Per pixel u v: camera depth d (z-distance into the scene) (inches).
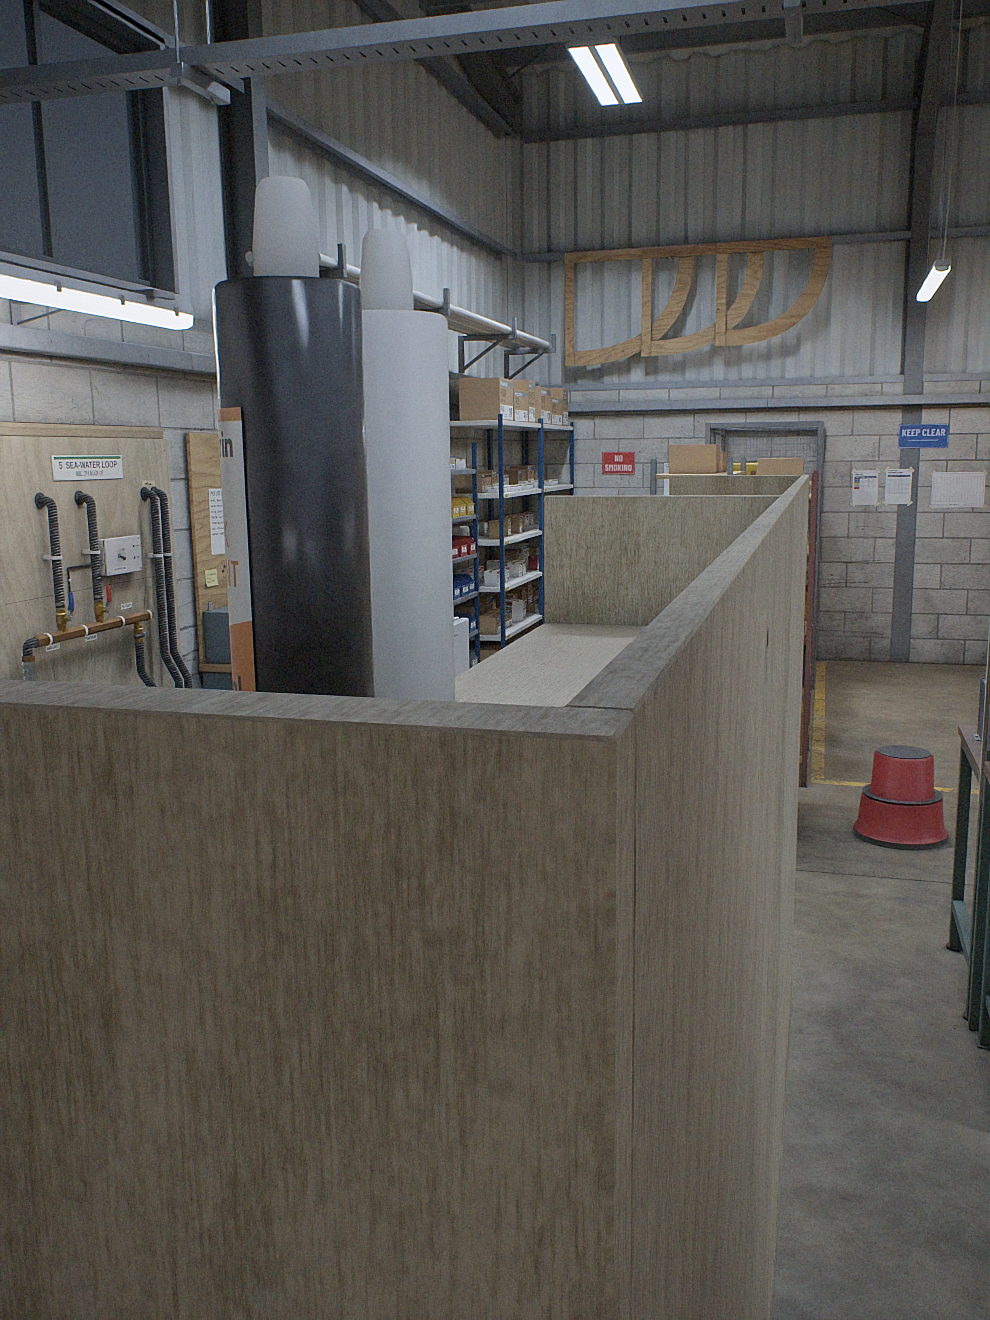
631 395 398.58
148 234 191.65
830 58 370.62
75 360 166.43
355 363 14.64
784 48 372.79
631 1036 7.17
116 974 7.39
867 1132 121.59
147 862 7.18
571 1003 6.55
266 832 6.90
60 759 7.22
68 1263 7.94
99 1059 7.55
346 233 274.32
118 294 140.60
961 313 372.23
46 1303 8.07
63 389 164.08
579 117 393.99
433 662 18.43
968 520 375.92
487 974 6.66
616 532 41.18
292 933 6.98
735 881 16.46
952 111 363.77
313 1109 7.16
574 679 31.77
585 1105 6.64
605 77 300.91
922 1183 113.03
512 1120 6.79
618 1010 6.64
